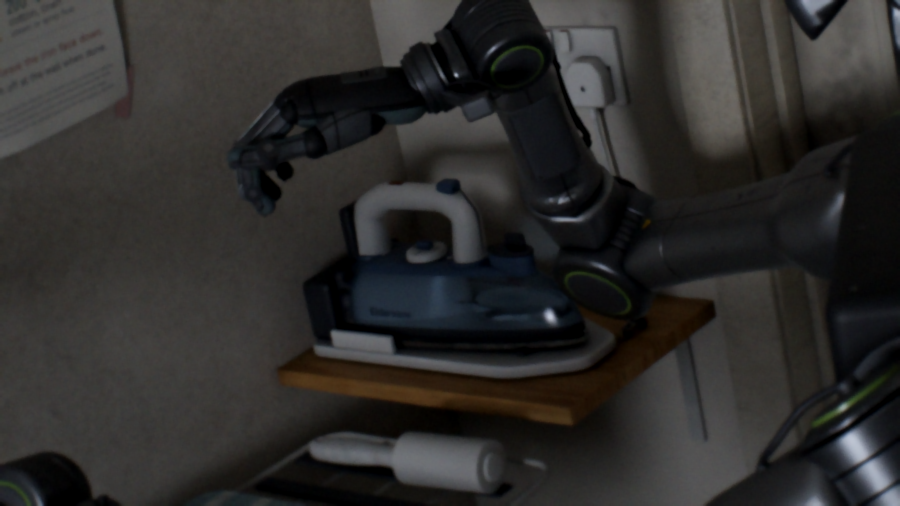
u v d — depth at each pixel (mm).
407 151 2743
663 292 2582
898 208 1717
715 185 2475
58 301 2338
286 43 2598
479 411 2414
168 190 2458
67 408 2346
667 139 2514
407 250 2569
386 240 2572
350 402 2678
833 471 1469
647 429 2656
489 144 2665
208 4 2504
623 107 2536
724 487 2616
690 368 2585
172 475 2459
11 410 2288
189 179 2481
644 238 2254
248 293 2550
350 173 2679
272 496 2577
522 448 2781
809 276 2520
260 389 2564
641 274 2264
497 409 2398
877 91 2441
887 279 1592
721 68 2428
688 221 2215
